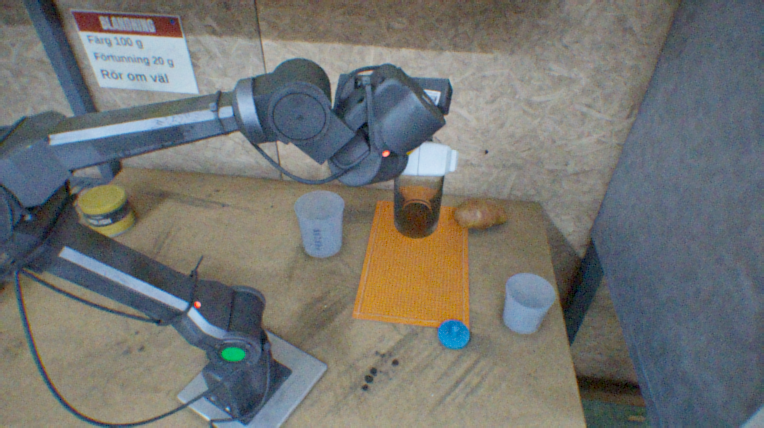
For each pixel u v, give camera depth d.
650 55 0.795
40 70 0.957
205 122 0.384
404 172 0.505
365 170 0.429
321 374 0.676
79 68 0.943
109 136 0.382
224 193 1.011
